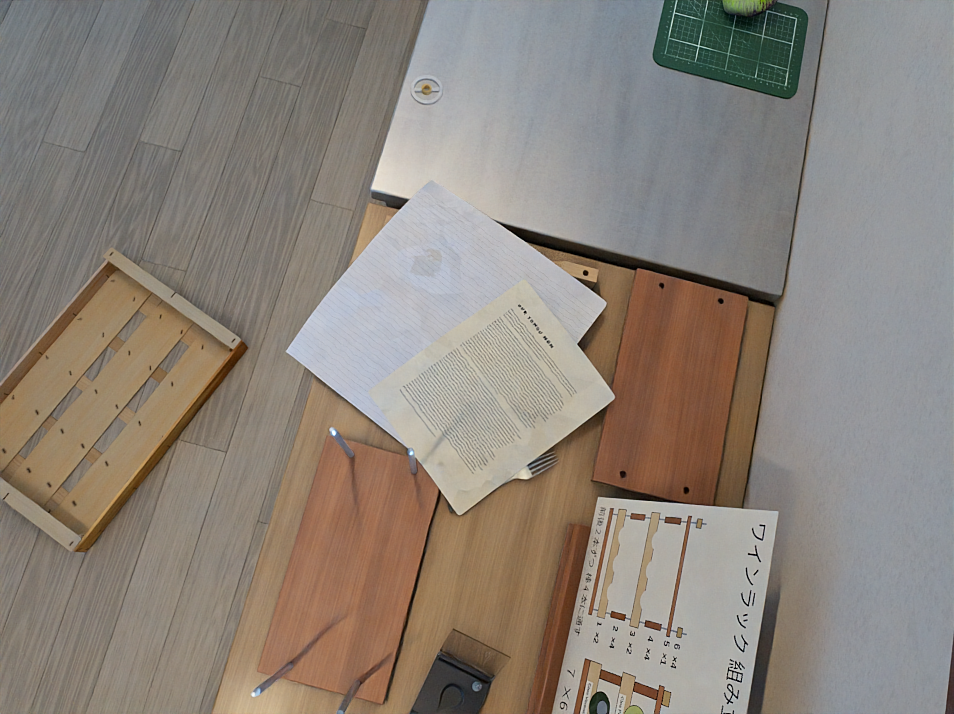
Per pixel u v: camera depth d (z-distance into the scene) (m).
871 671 0.723
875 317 0.891
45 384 1.899
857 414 0.876
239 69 2.134
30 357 1.877
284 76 2.136
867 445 0.837
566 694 1.014
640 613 0.954
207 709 1.757
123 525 1.839
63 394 1.896
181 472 1.875
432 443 1.106
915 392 0.771
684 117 1.246
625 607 0.979
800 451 0.998
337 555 1.062
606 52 1.266
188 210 2.031
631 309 1.153
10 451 1.857
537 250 1.200
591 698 0.974
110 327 1.940
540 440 1.110
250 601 1.059
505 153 1.213
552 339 1.129
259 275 2.000
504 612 1.074
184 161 2.062
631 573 0.990
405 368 1.111
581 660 1.012
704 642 0.860
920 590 0.683
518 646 1.065
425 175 1.197
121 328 1.941
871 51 1.093
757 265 1.193
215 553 1.837
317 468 1.088
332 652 1.033
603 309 1.184
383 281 1.136
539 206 1.196
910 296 0.826
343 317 1.123
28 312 1.944
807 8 1.308
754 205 1.217
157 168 2.053
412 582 1.059
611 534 1.046
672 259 1.188
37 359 1.908
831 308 1.015
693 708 0.842
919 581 0.687
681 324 1.152
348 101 2.129
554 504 1.112
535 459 1.113
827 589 0.842
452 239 1.157
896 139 0.950
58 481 1.847
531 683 1.054
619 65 1.261
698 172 1.224
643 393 1.124
